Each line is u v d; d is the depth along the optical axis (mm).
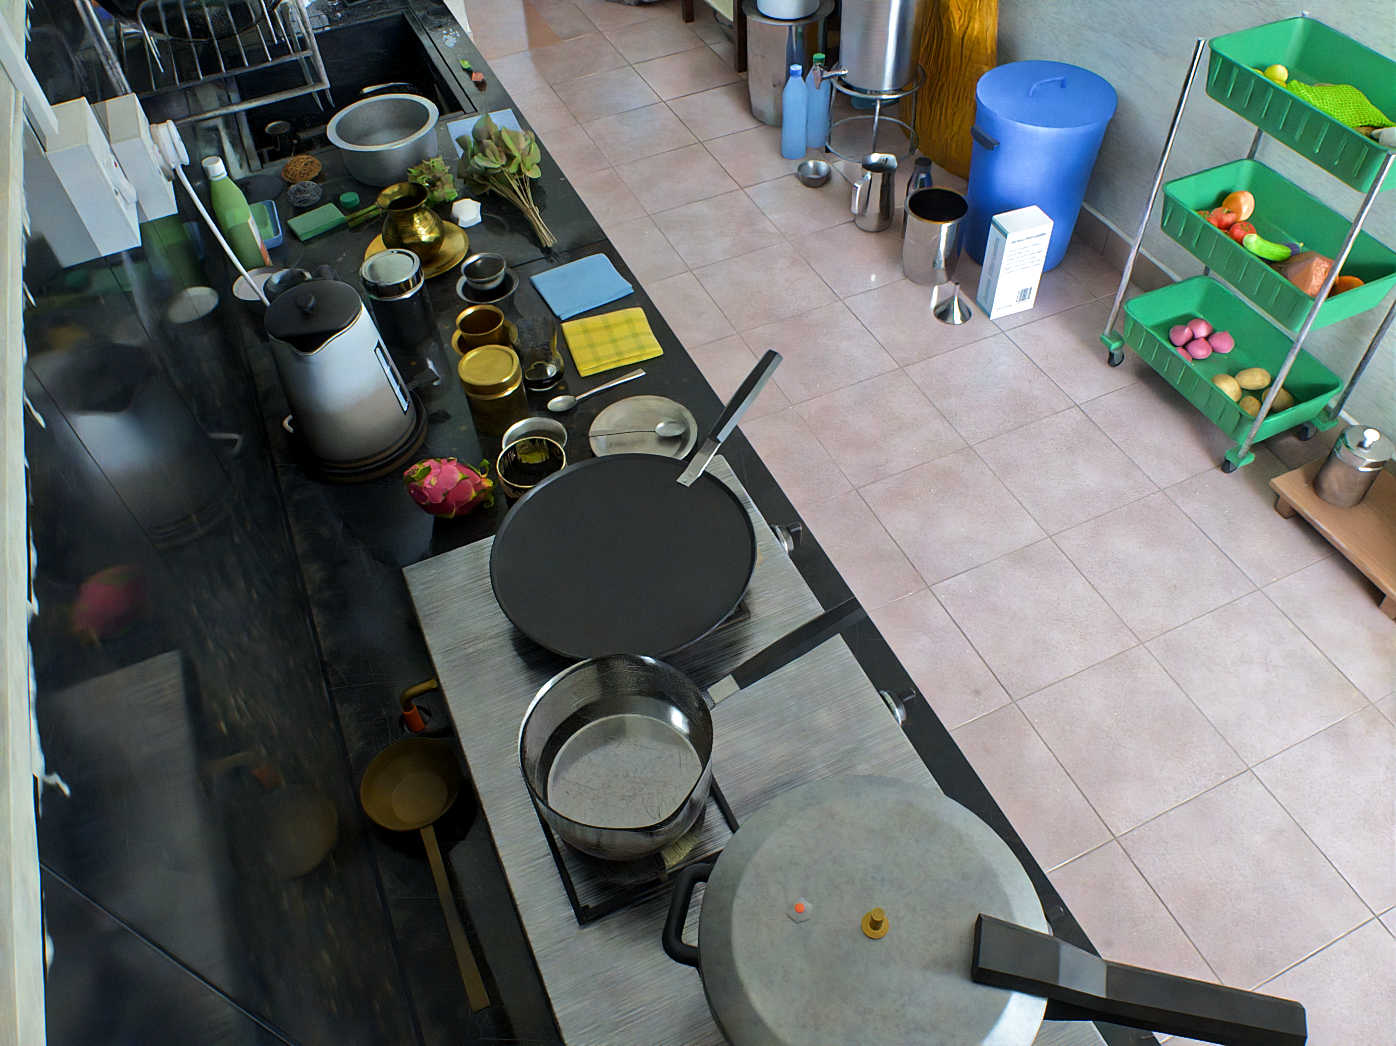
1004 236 2522
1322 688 1971
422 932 980
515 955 962
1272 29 1997
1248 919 1701
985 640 2079
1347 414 2289
